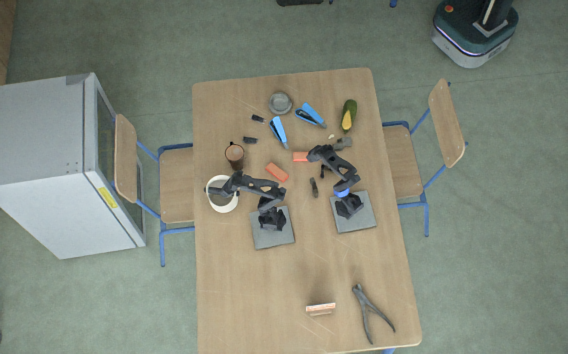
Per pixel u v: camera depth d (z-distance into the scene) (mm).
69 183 2337
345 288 2143
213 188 2234
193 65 3564
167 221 2608
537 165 3194
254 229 2241
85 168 2289
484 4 3400
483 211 3082
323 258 2197
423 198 2634
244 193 2327
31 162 2308
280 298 2133
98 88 2536
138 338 2837
